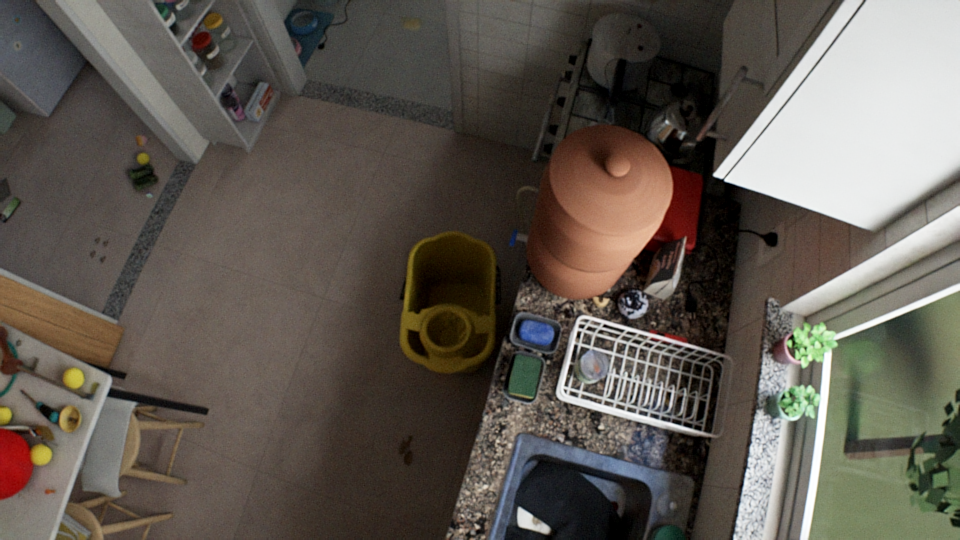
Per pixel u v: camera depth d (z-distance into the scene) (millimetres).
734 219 1399
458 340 1855
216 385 2115
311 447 2032
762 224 1235
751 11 726
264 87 2479
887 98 503
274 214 2394
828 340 868
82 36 1588
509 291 2261
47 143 2580
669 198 921
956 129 492
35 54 2405
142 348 2168
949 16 381
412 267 1853
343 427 2061
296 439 2042
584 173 917
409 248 2331
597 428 1208
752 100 656
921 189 609
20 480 1172
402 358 2160
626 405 1203
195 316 2221
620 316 1303
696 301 1295
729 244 1372
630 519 1234
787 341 937
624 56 1444
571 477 1306
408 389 2116
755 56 675
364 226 2370
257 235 2357
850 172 642
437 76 2673
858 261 780
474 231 2359
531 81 2045
